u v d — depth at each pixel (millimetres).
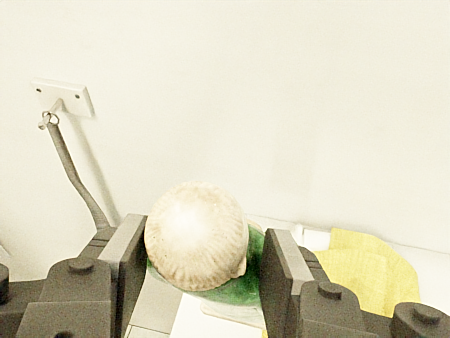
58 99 546
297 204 630
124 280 93
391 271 583
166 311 1163
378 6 371
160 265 103
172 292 1038
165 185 673
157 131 573
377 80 430
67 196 778
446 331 78
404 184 541
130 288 102
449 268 620
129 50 475
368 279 579
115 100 545
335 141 511
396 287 573
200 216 100
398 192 556
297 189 601
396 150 499
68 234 911
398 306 85
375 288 572
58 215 849
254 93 481
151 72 493
